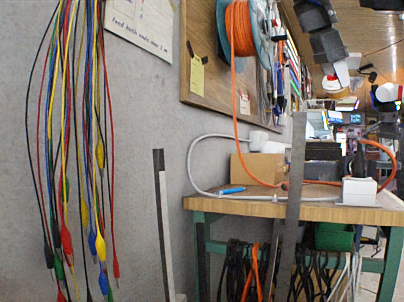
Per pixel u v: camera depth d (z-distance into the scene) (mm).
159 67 536
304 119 458
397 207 458
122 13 418
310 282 565
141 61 483
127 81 454
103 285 346
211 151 785
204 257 560
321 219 500
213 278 839
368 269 478
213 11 719
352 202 495
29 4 263
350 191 495
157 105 540
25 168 295
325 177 957
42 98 308
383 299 462
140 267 510
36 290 306
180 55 602
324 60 527
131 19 441
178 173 626
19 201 288
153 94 525
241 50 742
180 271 651
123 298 465
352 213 471
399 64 3214
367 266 478
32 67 262
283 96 1270
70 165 359
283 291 483
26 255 296
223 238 899
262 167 831
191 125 672
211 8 706
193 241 707
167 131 578
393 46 2644
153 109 529
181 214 646
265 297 355
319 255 522
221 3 671
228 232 940
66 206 293
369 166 818
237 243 631
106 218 428
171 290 355
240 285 597
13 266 277
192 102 636
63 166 286
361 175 497
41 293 312
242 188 716
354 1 1864
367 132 2847
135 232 496
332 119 4092
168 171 589
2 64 249
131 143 476
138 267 505
